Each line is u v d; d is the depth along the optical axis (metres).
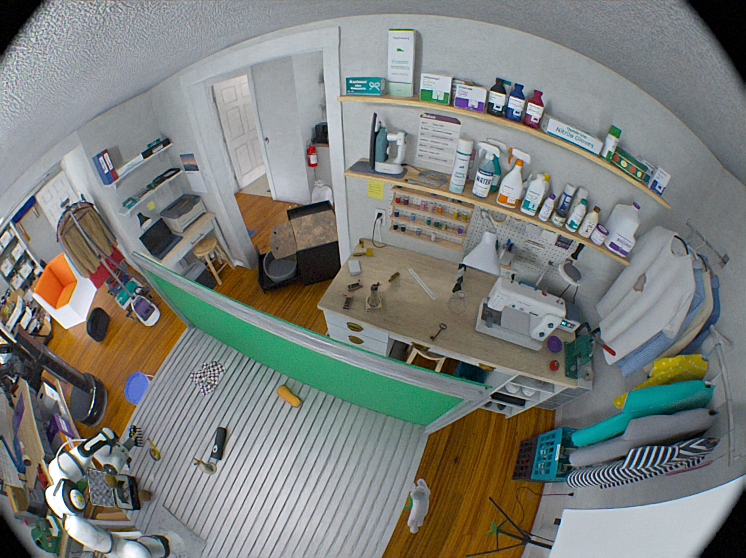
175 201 2.020
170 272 0.731
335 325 1.446
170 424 0.893
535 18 0.300
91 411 1.191
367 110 1.020
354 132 1.136
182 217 1.911
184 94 1.170
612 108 0.486
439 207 1.207
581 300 1.238
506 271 1.344
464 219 1.196
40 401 0.857
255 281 2.555
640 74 0.223
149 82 0.875
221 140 3.164
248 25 0.546
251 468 0.830
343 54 0.822
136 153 1.427
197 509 0.636
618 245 0.735
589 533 0.227
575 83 0.517
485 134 0.893
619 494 0.480
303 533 0.652
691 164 0.322
